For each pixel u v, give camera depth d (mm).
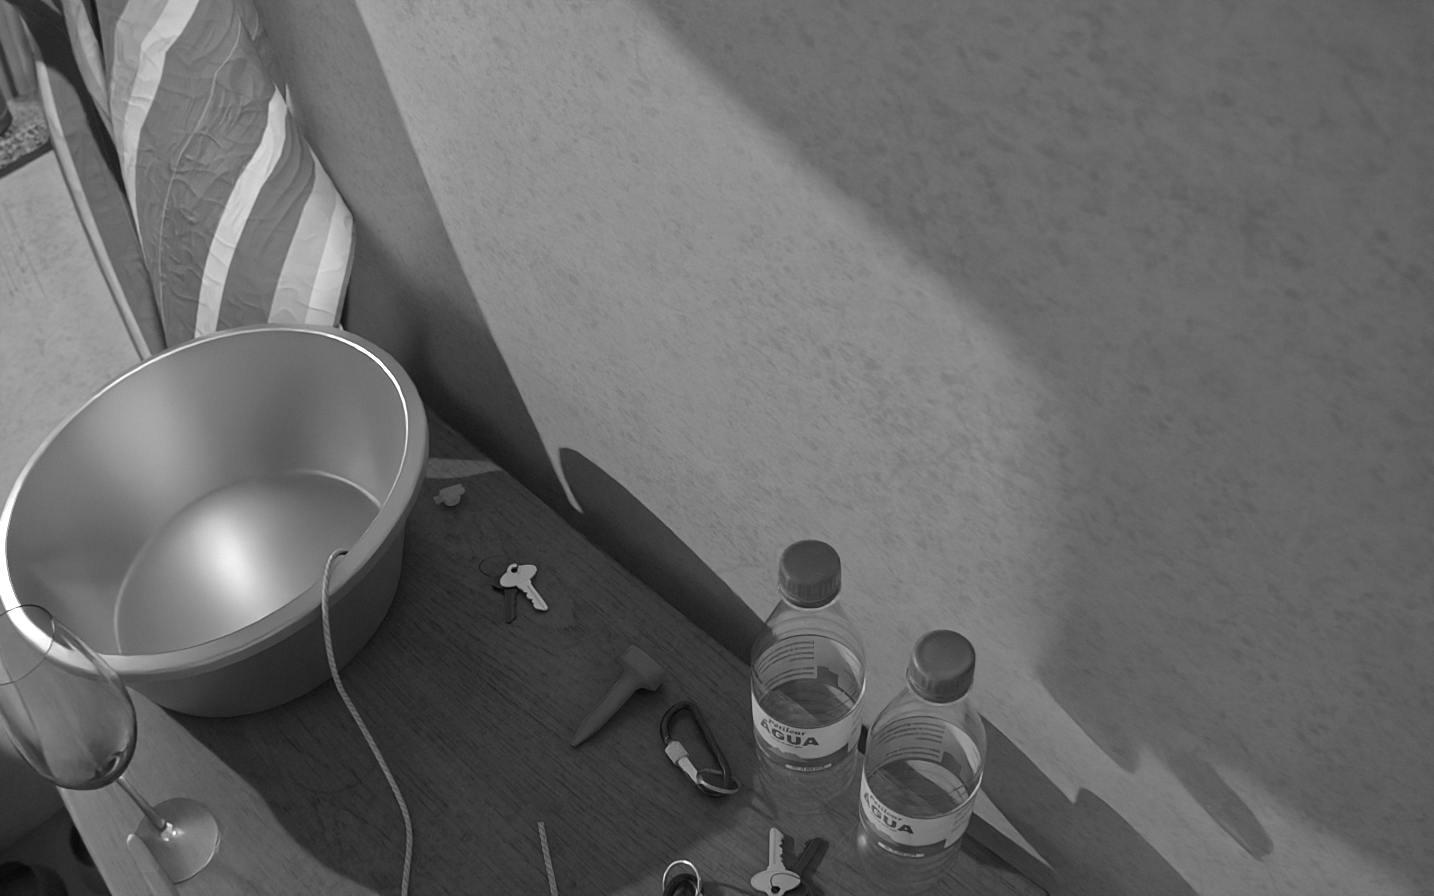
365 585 729
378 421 855
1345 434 366
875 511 619
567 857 669
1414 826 425
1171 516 455
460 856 670
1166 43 340
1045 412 481
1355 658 412
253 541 868
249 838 675
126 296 1241
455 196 795
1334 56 296
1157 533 467
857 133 473
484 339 893
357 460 895
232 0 826
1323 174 322
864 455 598
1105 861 632
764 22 475
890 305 519
